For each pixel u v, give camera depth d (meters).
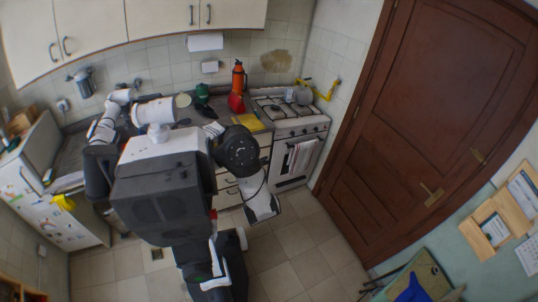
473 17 0.364
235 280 1.204
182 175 0.357
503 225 0.468
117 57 0.849
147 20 0.633
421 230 0.950
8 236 0.393
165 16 0.666
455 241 0.747
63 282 0.841
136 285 1.139
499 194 0.470
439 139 0.768
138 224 0.358
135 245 1.360
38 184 0.578
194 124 1.136
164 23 0.691
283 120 1.369
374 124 1.135
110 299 0.987
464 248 0.691
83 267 1.065
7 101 0.392
